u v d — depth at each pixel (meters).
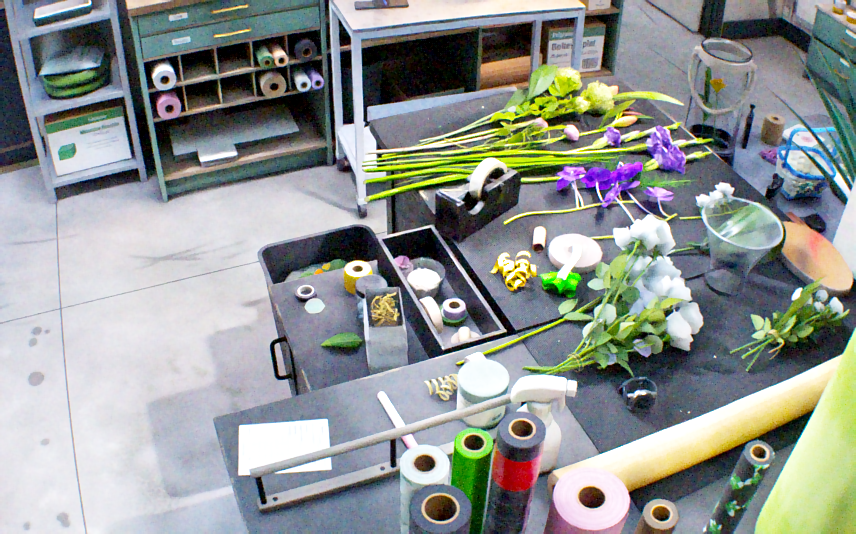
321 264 2.197
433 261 1.797
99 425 2.407
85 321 2.783
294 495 1.198
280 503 1.186
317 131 3.588
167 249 3.115
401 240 1.758
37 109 3.115
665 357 1.443
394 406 1.361
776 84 4.358
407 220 2.139
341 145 3.472
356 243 2.225
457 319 1.633
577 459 1.269
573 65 3.144
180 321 2.794
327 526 1.170
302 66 3.396
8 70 3.362
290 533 1.158
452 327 1.632
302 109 3.751
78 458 2.297
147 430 2.401
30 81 3.409
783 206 2.253
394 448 1.214
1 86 3.391
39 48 3.337
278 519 1.178
